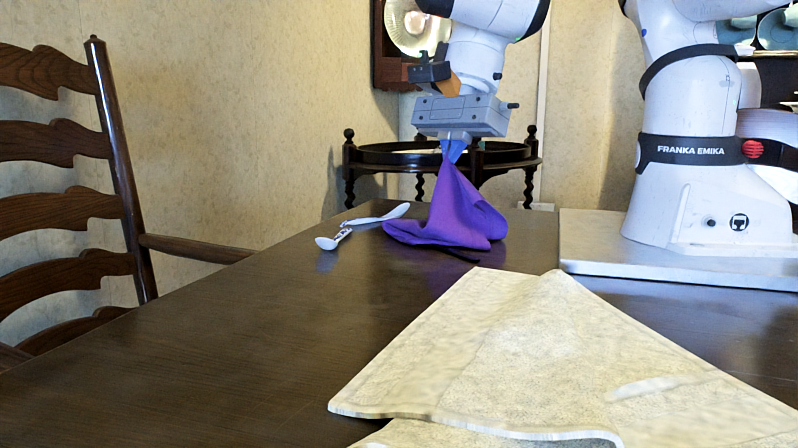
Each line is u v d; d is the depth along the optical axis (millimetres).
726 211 741
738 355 505
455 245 828
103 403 424
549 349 474
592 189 2393
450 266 742
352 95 2158
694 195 740
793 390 448
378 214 1025
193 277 1450
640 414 399
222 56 1475
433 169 1889
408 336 528
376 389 435
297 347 514
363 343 523
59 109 1074
